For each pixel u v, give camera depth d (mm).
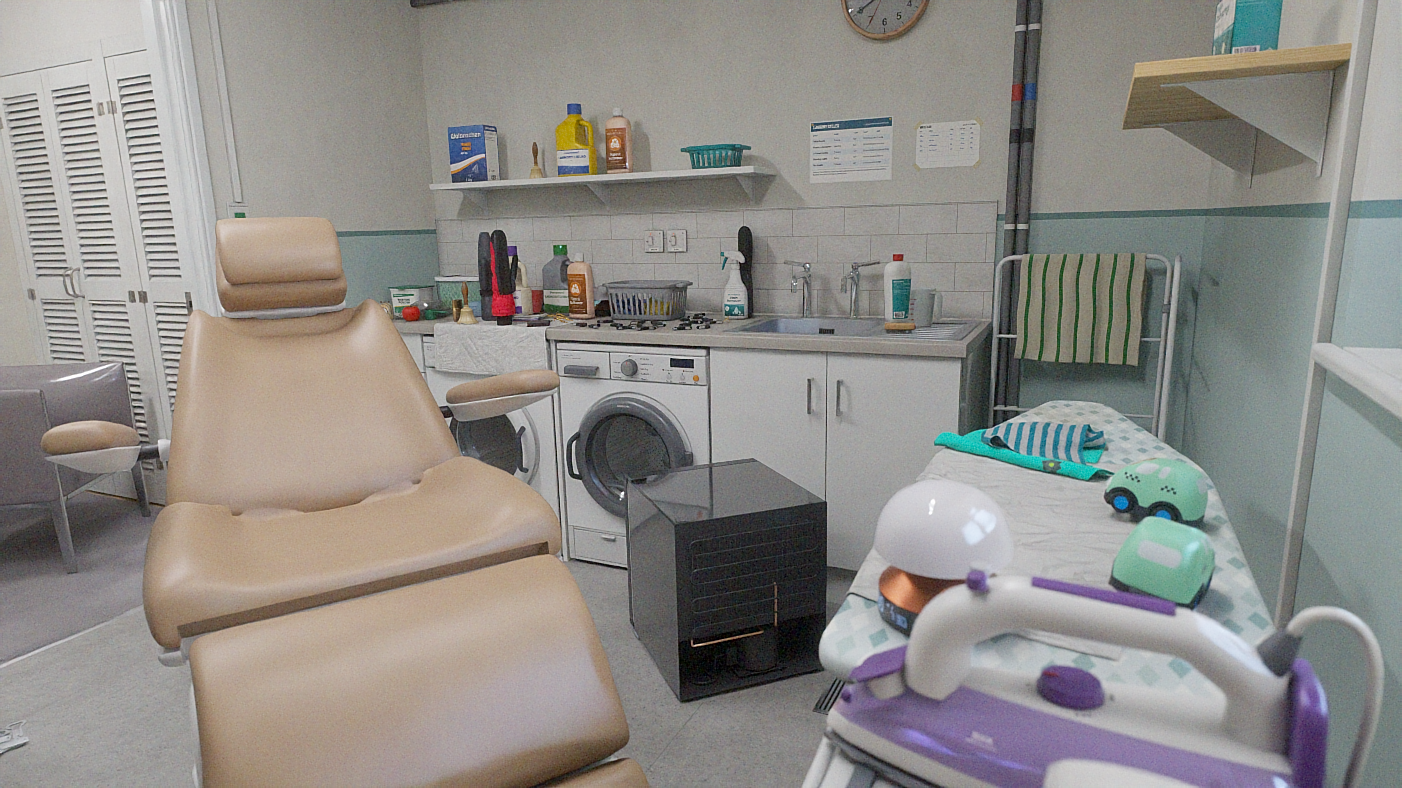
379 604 1103
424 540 1301
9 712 2253
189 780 1952
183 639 1141
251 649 1004
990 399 2836
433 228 3868
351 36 3377
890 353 2449
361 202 3482
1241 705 473
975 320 2899
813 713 2155
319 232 1831
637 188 3390
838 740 601
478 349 3115
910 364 2450
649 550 2338
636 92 3307
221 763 909
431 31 3677
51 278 3973
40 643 2634
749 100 3113
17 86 3770
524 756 1034
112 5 3385
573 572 3074
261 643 1015
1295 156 1401
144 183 3525
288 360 1740
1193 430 2447
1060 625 507
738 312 3098
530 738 1044
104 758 2043
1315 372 1122
